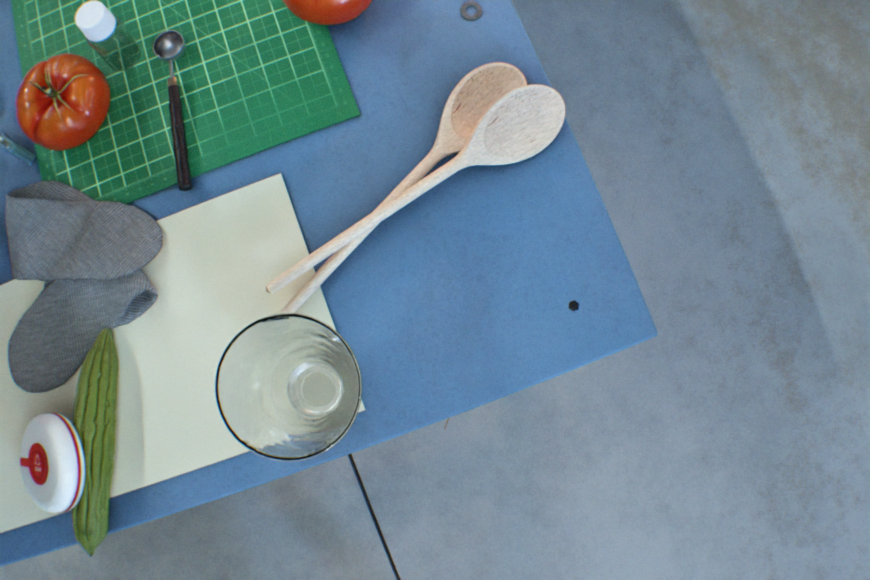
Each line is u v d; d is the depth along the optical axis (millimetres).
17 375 590
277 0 657
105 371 570
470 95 633
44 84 584
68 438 537
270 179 627
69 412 589
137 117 635
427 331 610
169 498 582
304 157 634
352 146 636
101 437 555
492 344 609
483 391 602
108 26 577
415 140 638
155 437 588
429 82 647
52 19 653
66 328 597
